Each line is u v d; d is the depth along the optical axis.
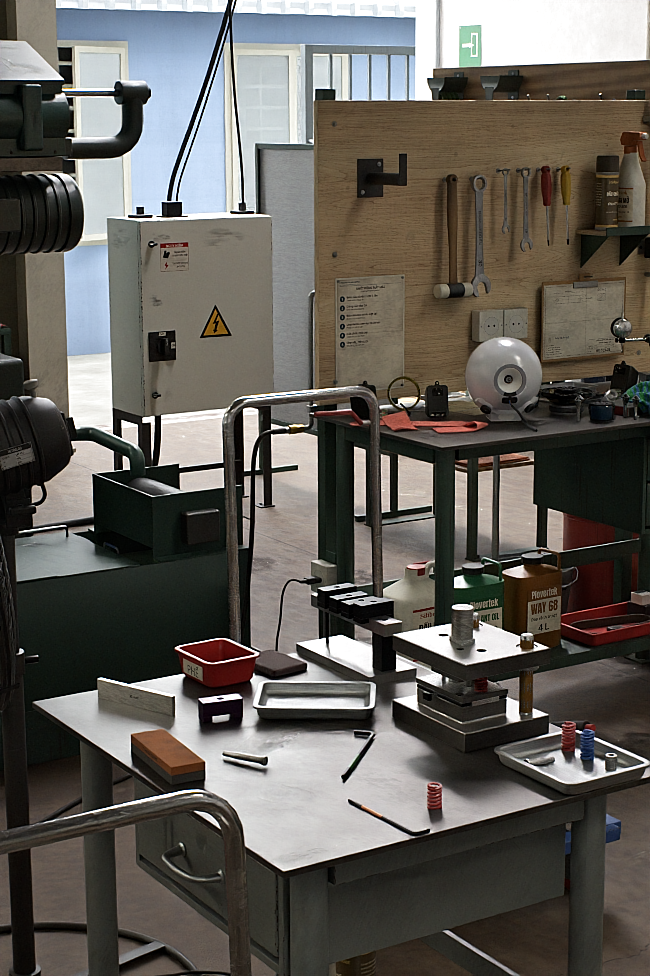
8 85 6.031
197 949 3.583
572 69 6.367
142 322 7.135
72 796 4.393
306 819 2.286
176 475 5.149
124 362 7.311
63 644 4.595
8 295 8.927
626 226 5.096
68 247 6.328
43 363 8.712
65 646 4.599
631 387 4.818
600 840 2.456
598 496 4.867
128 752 2.530
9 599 2.802
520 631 4.968
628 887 3.858
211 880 2.374
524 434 4.439
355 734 2.593
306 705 2.710
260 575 6.490
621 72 6.153
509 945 3.592
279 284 8.000
